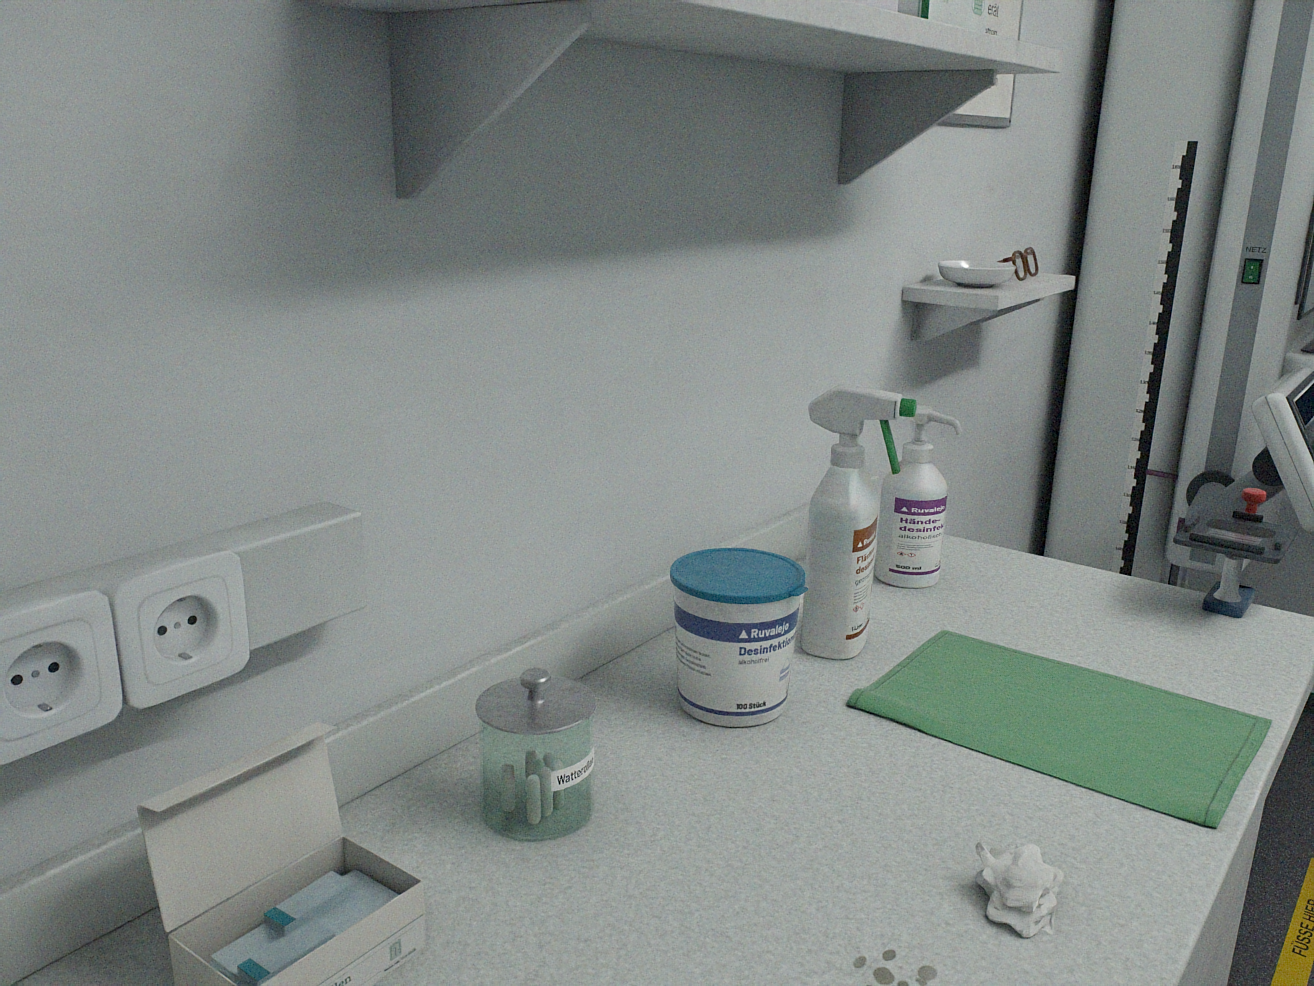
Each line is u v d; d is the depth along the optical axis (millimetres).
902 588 1256
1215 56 1729
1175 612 1205
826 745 923
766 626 916
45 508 623
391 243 780
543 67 677
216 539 696
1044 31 1682
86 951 674
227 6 652
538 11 665
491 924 704
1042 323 1935
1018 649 1108
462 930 698
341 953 626
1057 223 1897
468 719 916
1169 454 1913
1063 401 2014
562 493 982
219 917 645
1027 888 710
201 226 665
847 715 972
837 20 796
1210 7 1718
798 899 733
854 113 1236
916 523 1231
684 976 663
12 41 565
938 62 1064
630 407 1037
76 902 667
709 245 1089
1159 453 1914
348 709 831
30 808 650
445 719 894
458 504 882
